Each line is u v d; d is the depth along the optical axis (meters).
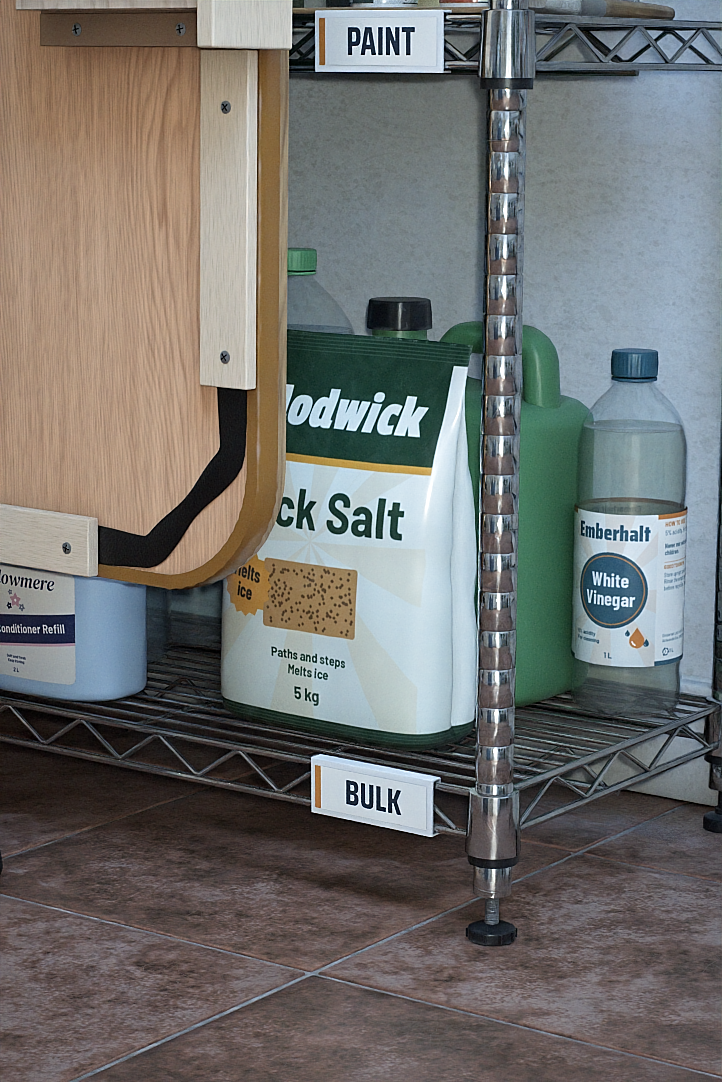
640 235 2.031
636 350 1.913
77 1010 1.596
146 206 1.724
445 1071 1.504
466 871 1.880
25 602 1.953
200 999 1.616
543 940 1.732
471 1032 1.565
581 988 1.642
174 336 1.724
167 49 1.696
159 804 2.051
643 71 2.010
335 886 1.843
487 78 1.625
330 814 1.791
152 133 1.713
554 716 1.929
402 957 1.696
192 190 1.698
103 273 1.755
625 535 1.893
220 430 1.708
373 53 1.683
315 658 1.843
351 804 1.779
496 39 1.615
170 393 1.733
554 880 1.861
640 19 1.756
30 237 1.792
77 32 1.705
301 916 1.777
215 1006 1.605
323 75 2.184
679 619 1.925
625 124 2.025
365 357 1.840
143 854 1.914
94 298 1.763
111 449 1.772
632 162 2.026
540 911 1.792
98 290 1.760
